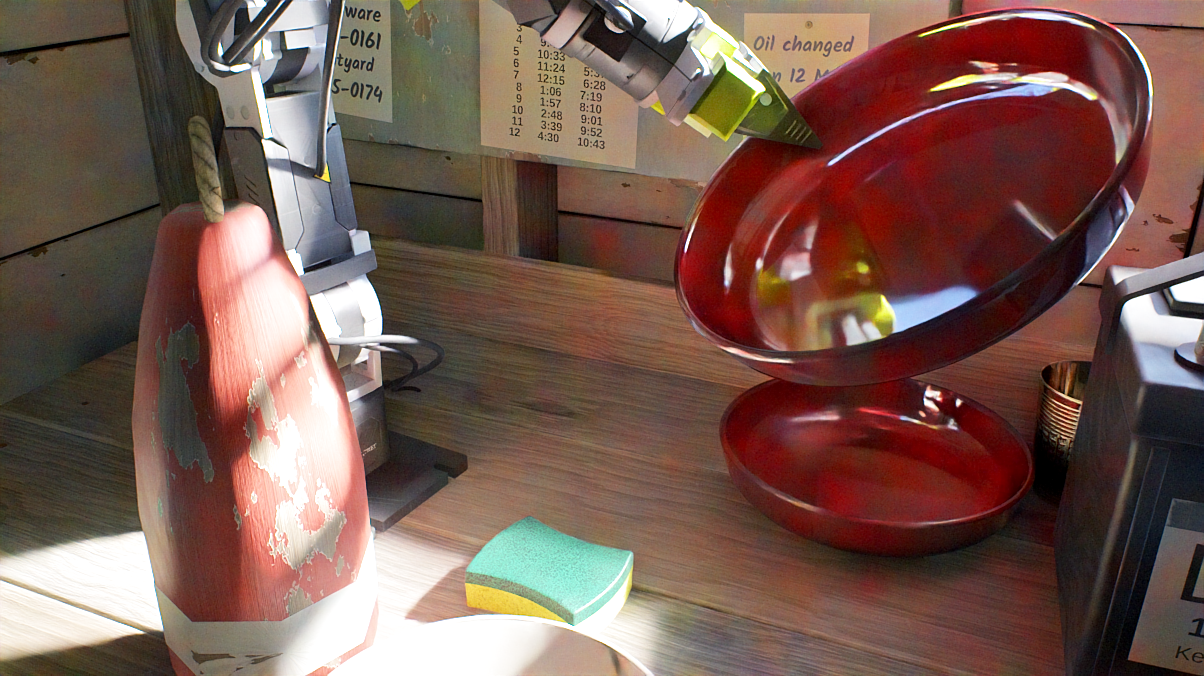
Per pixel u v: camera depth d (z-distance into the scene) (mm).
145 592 635
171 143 1079
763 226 538
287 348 473
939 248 454
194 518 476
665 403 871
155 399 469
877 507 714
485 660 548
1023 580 656
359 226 1137
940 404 799
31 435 812
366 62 929
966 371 812
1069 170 437
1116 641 527
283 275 477
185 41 617
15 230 971
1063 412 697
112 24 1033
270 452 472
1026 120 476
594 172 996
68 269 1031
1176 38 763
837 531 645
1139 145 371
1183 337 517
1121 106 428
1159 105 784
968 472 754
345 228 686
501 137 904
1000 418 755
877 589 646
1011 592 644
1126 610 519
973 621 619
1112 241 381
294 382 477
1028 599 638
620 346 931
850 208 512
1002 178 461
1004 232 436
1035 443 737
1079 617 553
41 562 662
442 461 764
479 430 827
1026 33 476
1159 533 499
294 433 479
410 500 715
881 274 465
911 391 813
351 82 944
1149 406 474
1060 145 451
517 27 858
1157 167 801
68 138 1007
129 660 580
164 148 1086
